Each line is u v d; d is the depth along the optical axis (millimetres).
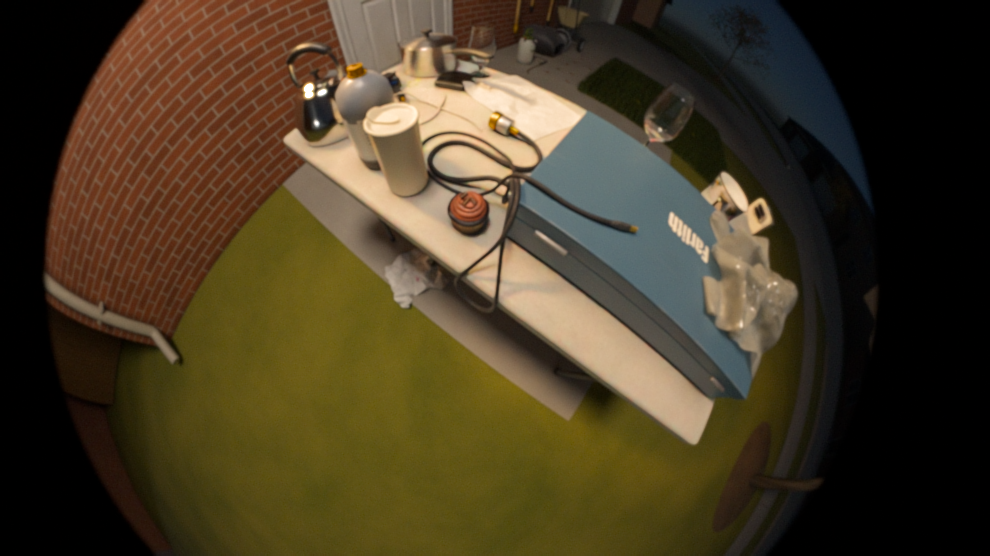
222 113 670
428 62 504
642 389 286
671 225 273
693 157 1432
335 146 449
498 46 2007
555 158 306
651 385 287
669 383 286
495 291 330
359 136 334
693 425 253
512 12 1668
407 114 285
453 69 566
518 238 343
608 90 1696
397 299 1017
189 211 784
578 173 297
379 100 289
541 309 331
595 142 325
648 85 1892
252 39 517
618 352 308
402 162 316
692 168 1483
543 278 348
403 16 1057
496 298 333
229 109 692
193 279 980
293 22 613
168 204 633
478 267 353
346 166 425
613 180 296
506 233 283
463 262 355
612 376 296
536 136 458
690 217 282
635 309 270
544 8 1896
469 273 351
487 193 365
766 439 566
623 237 263
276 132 1038
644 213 278
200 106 532
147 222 534
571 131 331
